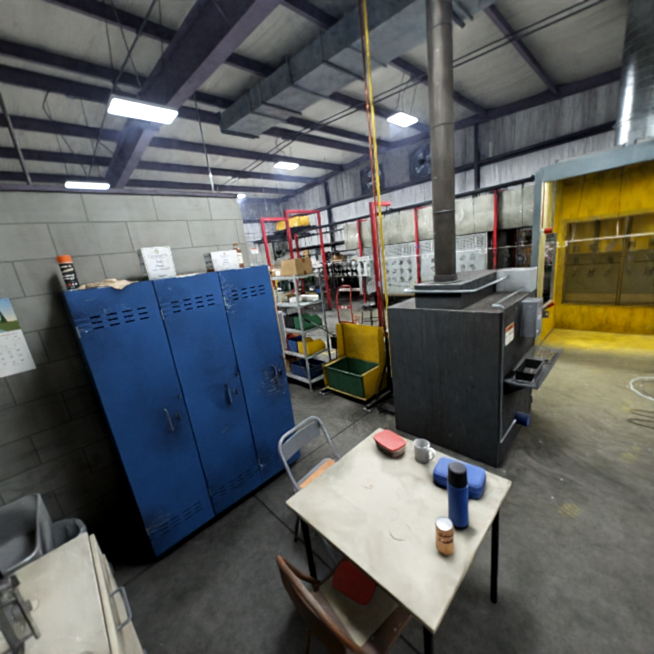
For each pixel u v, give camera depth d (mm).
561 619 1450
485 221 6424
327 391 4145
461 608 1543
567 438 2662
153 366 1827
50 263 1794
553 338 5036
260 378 2365
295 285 3829
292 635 1521
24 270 1722
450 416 2608
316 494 1440
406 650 1410
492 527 1437
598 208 4695
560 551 1751
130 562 2023
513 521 1968
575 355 4294
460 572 1027
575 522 1909
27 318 1749
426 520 1234
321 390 4116
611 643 1346
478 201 6420
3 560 1332
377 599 1228
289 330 4206
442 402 2629
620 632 1378
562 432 2746
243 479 2346
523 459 2485
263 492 2488
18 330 1727
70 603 932
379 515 1284
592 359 4104
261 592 1737
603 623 1416
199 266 2395
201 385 2044
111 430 1729
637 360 3915
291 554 1937
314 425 2072
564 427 2810
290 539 2041
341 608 1213
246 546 2032
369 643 1096
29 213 1713
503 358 2273
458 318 2328
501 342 2180
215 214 2443
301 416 3597
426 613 926
